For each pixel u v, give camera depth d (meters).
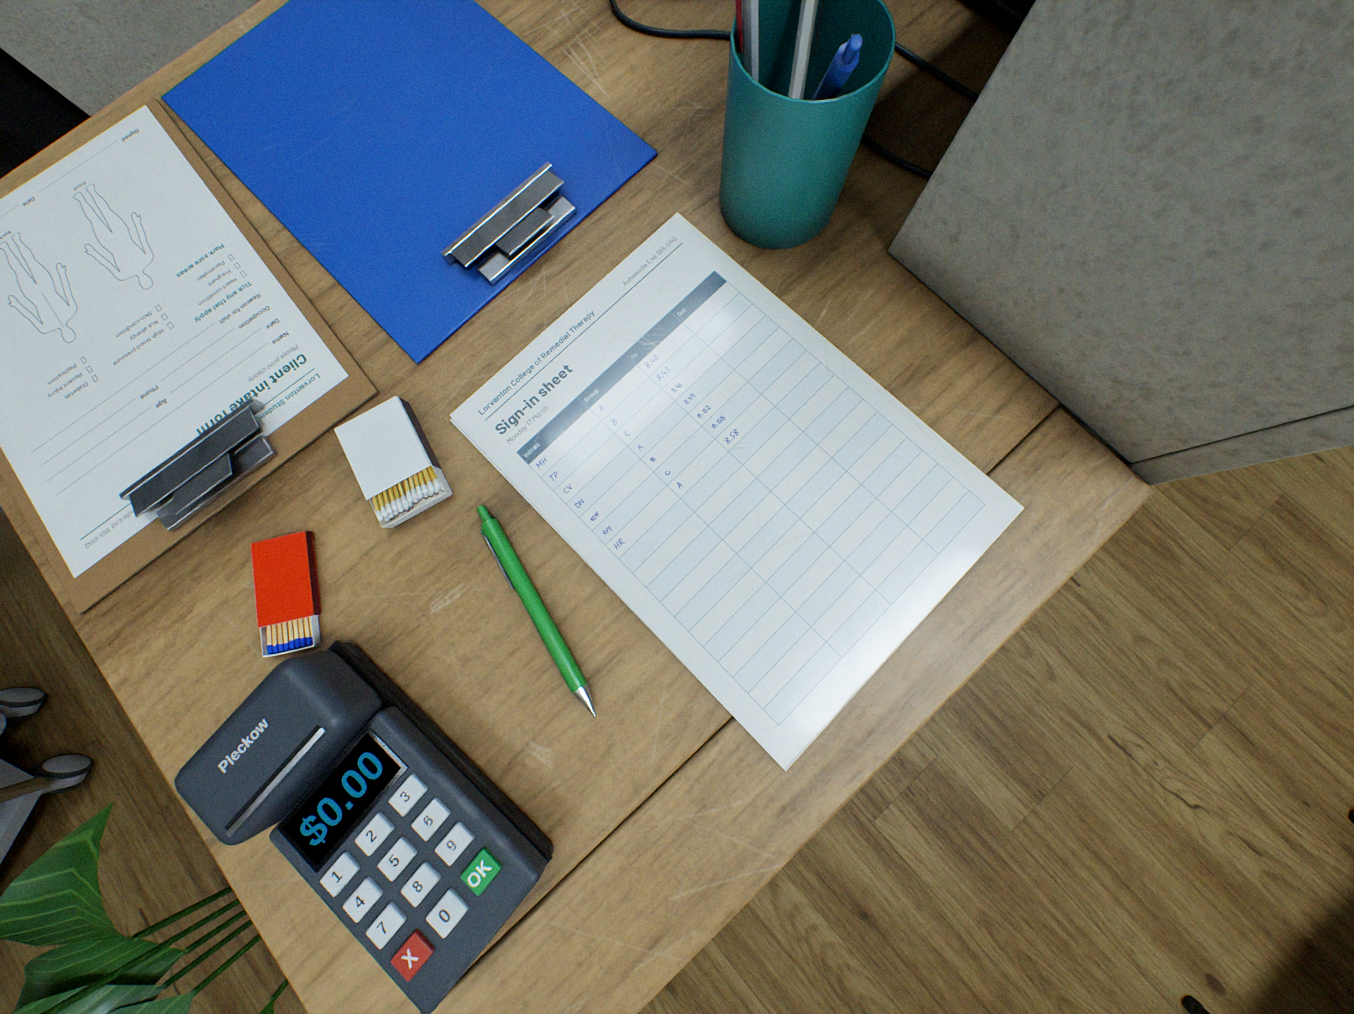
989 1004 0.846
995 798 0.905
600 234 0.316
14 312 0.320
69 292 0.321
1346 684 0.916
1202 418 0.227
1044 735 0.921
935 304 0.298
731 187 0.282
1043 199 0.215
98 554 0.287
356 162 0.331
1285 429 0.204
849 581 0.267
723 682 0.260
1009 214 0.230
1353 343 0.170
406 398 0.301
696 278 0.304
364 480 0.277
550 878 0.248
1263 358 0.193
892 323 0.297
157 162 0.337
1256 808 0.885
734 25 0.222
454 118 0.334
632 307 0.303
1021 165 0.212
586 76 0.340
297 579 0.275
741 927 0.883
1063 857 0.883
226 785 0.216
